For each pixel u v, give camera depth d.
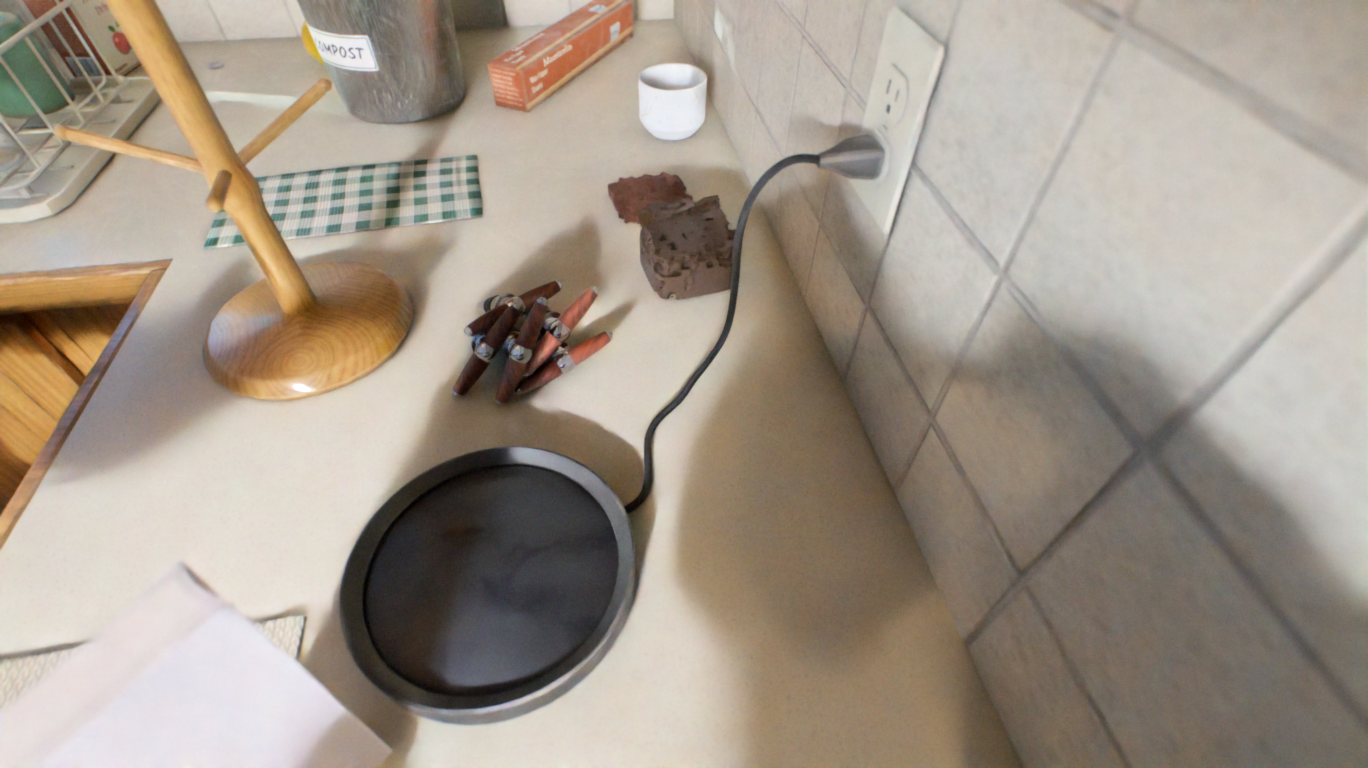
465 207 0.701
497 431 0.497
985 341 0.333
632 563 0.398
